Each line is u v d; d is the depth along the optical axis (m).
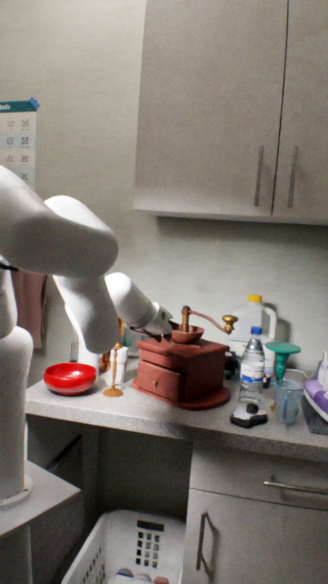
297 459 1.011
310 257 1.516
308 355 1.549
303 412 1.148
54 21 1.638
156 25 1.253
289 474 1.018
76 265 0.570
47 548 1.269
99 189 1.661
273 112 1.206
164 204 1.297
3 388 0.702
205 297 1.610
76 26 1.621
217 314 1.606
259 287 1.563
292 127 1.199
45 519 1.262
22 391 0.736
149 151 1.292
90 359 1.273
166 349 1.151
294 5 1.164
